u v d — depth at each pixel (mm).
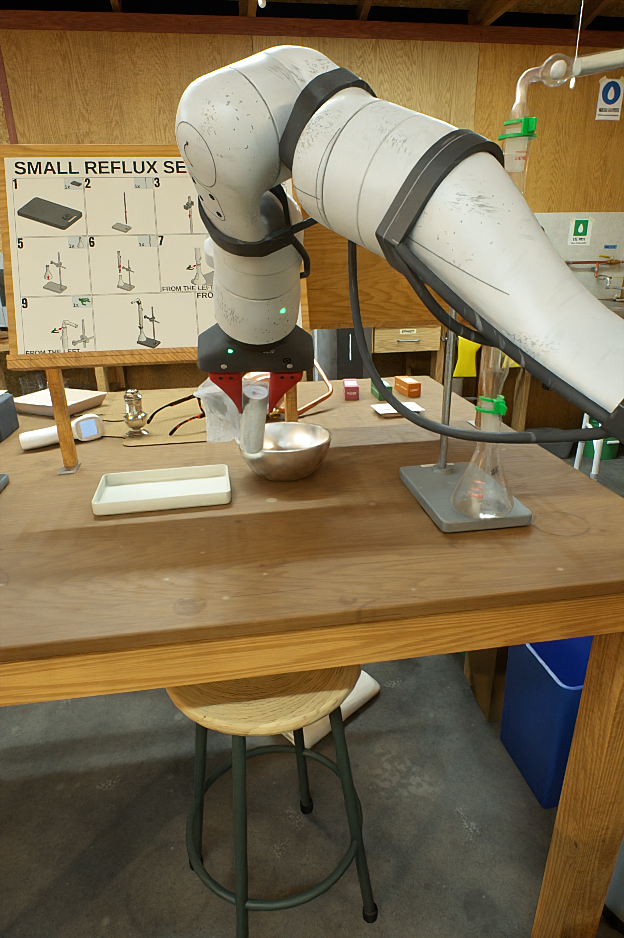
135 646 580
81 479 962
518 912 1130
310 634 620
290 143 325
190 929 1112
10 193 828
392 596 626
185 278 862
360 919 1124
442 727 1572
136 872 1217
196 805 1115
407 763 1464
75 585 658
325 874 1207
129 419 1148
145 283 854
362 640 634
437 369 2973
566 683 1510
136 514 831
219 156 327
